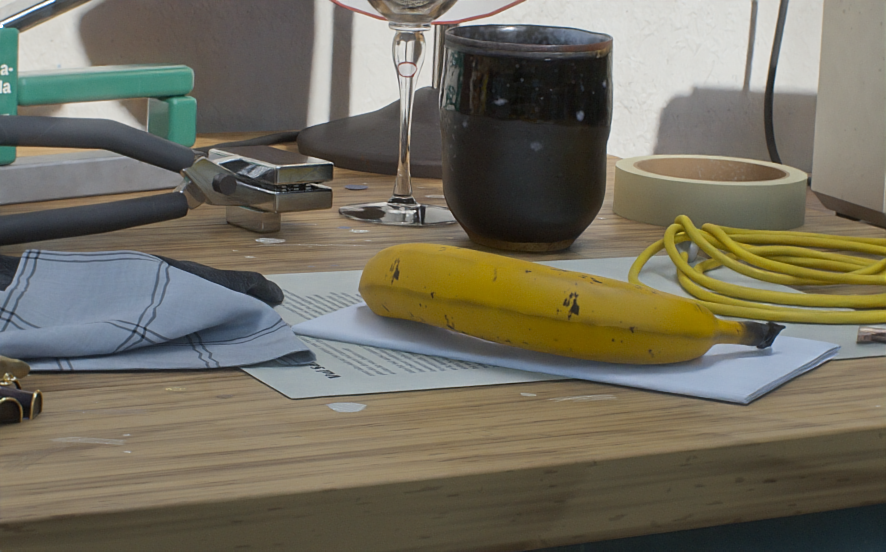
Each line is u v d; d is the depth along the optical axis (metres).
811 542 0.960
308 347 1.006
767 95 1.751
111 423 0.880
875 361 1.030
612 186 1.439
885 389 0.982
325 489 0.817
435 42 1.499
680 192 1.309
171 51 1.561
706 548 0.936
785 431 0.912
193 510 0.795
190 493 0.801
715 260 1.203
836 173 1.577
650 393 0.959
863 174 1.550
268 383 0.945
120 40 1.543
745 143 1.786
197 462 0.837
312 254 1.199
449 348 1.000
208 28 1.570
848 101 1.562
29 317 0.980
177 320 0.985
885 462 0.931
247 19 1.582
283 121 1.607
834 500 0.923
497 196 1.215
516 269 0.978
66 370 0.954
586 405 0.937
